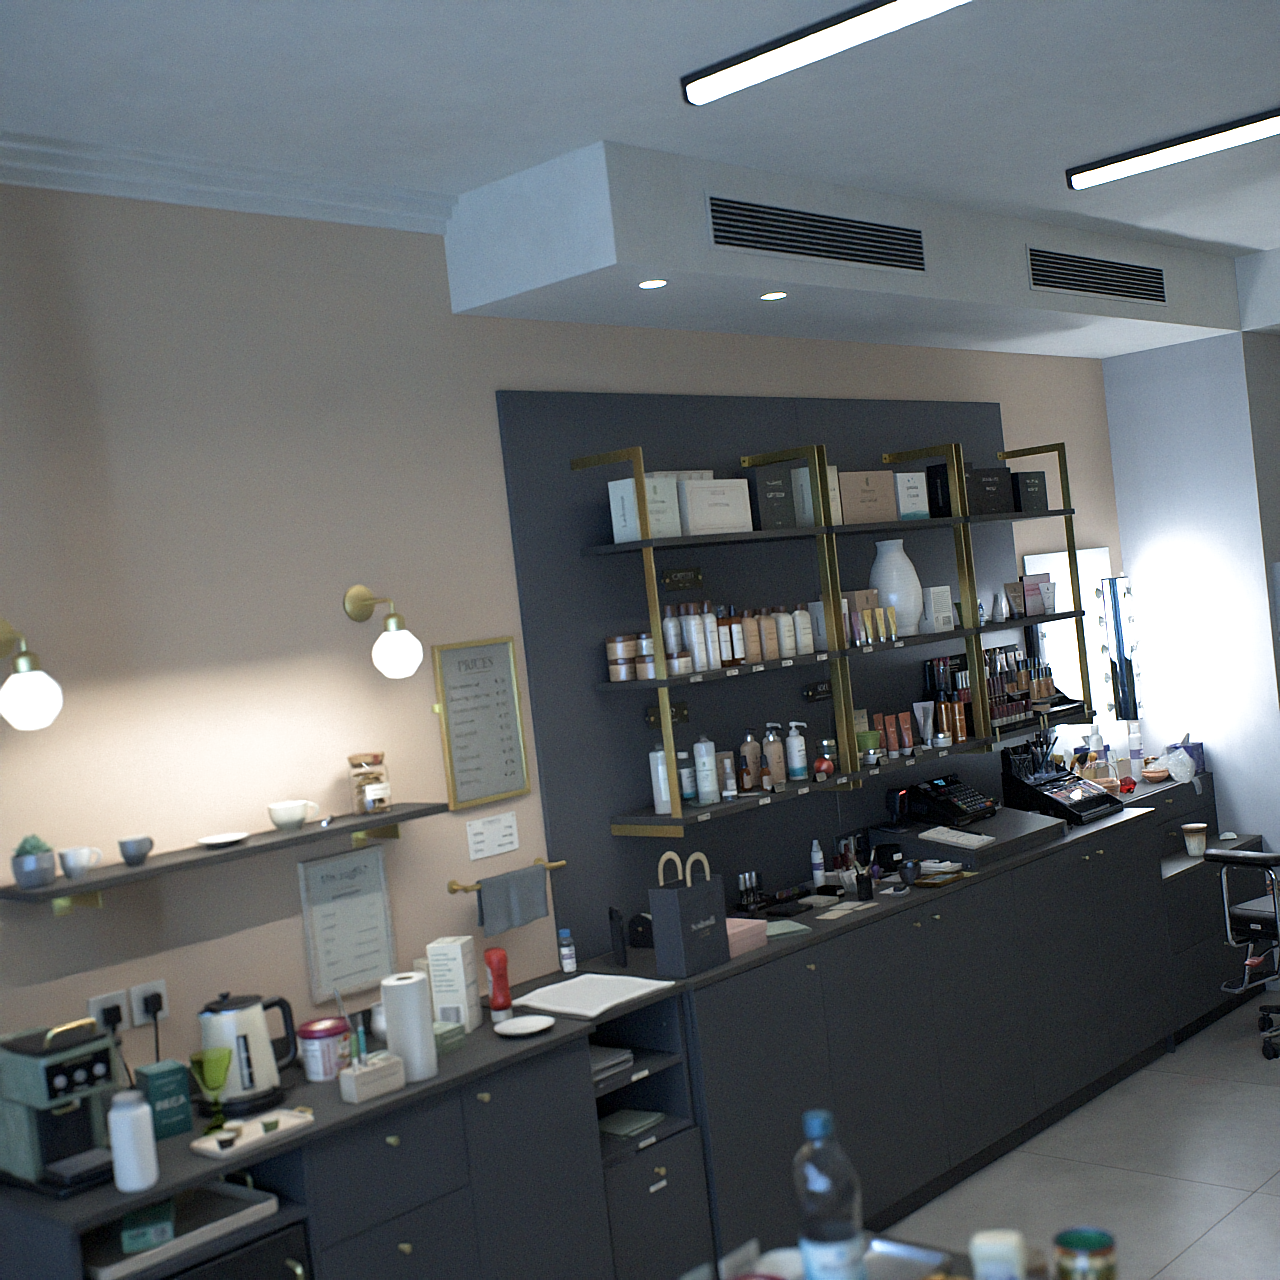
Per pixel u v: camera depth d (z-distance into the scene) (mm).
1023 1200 4754
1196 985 6091
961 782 5852
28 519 3374
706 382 4989
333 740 3895
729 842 4899
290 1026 3488
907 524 5205
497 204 4100
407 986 3452
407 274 4153
